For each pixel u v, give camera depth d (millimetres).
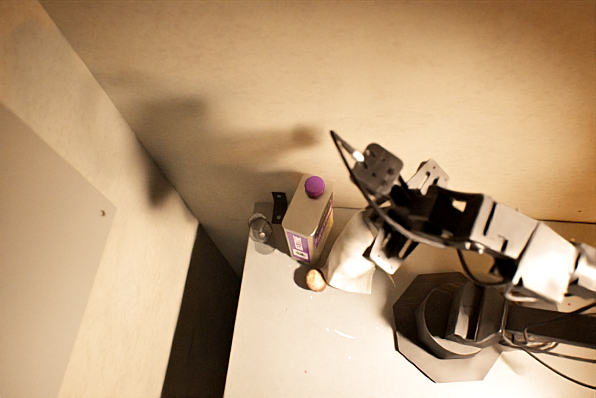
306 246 762
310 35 496
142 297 800
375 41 494
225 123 678
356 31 484
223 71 567
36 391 397
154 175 819
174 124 695
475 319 662
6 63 449
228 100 623
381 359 776
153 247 835
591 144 632
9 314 358
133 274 759
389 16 460
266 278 857
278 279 855
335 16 467
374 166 446
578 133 611
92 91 602
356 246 688
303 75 559
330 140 693
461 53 497
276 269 864
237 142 727
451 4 439
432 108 594
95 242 478
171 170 846
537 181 745
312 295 836
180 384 1030
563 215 855
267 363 785
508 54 492
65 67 542
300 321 815
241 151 753
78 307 453
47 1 488
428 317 724
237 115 655
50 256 404
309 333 805
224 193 921
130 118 691
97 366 659
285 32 495
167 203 889
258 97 610
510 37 469
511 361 760
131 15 494
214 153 768
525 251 393
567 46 473
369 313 814
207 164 809
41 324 398
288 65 545
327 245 880
